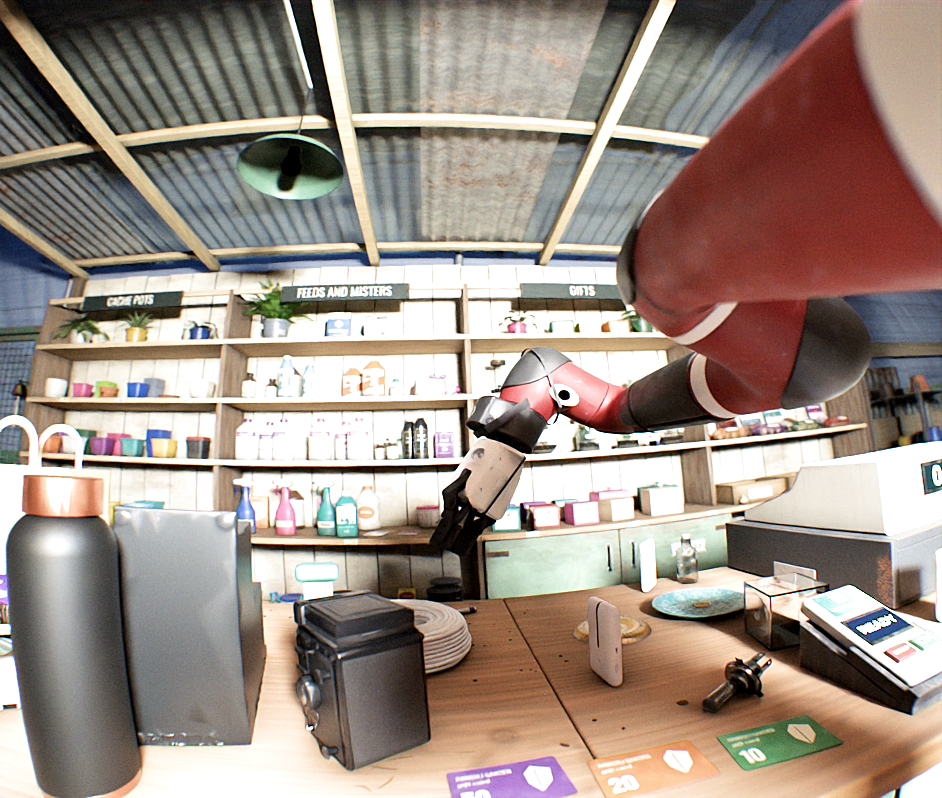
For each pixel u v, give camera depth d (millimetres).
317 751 282
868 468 536
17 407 1873
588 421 698
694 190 180
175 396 1875
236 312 2040
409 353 2271
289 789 228
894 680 254
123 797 180
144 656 273
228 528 333
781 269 151
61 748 168
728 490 1966
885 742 208
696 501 2124
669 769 243
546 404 663
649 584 736
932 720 211
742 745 255
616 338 2179
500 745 301
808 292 159
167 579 302
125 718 213
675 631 527
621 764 259
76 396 1784
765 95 123
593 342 2233
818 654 342
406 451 2061
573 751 285
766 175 128
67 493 235
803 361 301
